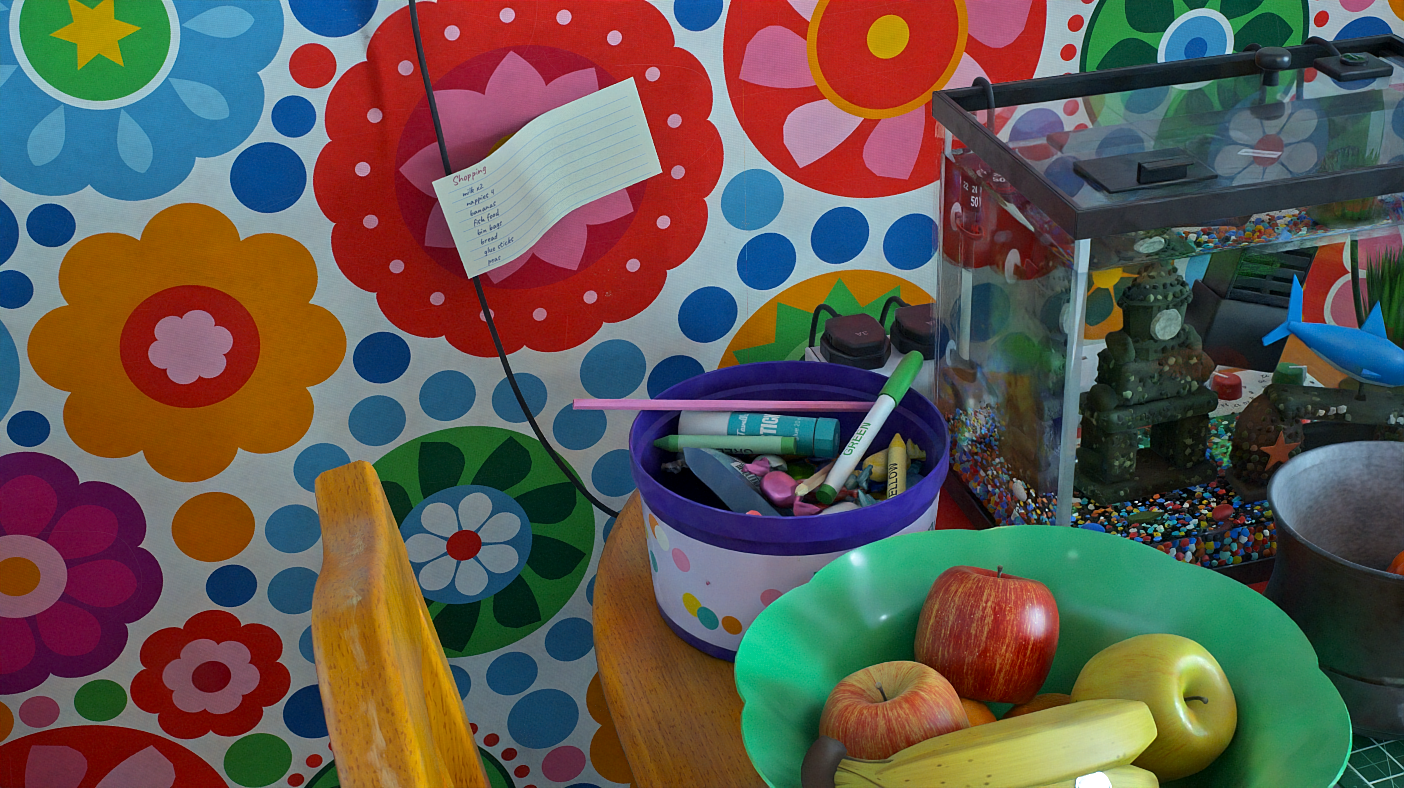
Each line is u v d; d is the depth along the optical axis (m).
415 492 1.564
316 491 0.918
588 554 1.637
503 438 1.564
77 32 1.329
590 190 1.487
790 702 0.988
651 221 1.513
